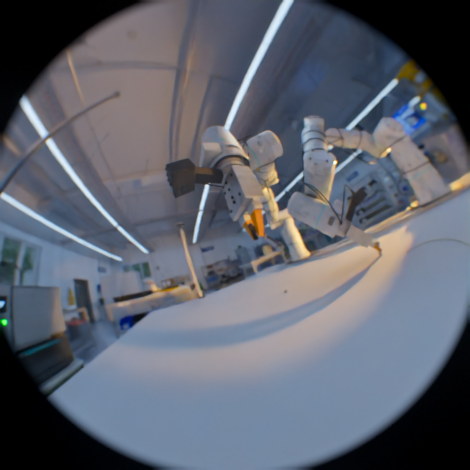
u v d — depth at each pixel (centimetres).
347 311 12.3
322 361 6.8
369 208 189.6
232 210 22.2
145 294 106.7
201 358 14.9
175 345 20.6
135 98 97.4
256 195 17.5
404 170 15.6
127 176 251.1
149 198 394.8
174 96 132.0
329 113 223.1
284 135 324.8
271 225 91.4
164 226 642.8
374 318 7.1
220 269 737.8
